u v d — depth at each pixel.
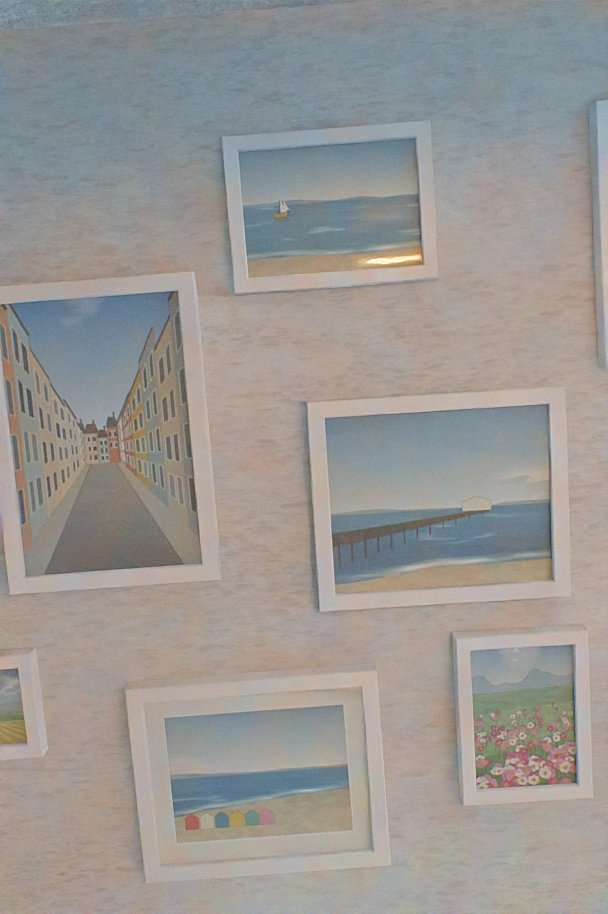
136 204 0.922
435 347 0.938
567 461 0.929
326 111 0.911
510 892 1.007
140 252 0.928
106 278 0.909
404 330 0.936
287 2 0.886
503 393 0.921
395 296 0.932
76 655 0.977
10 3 0.842
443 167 0.917
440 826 0.998
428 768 0.990
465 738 0.963
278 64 0.906
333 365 0.940
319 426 0.925
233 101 0.910
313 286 0.909
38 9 0.860
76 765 0.992
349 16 0.901
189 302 0.911
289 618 0.972
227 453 0.951
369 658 0.976
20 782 0.994
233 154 0.894
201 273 0.930
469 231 0.924
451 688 0.980
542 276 0.929
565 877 1.004
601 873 1.004
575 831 0.998
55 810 0.998
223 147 0.894
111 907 1.011
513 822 0.997
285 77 0.907
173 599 0.970
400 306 0.933
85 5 0.859
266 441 0.950
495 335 0.936
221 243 0.926
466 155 0.916
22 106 0.912
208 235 0.926
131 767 0.992
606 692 0.980
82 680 0.980
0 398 0.923
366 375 0.941
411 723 0.985
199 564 0.945
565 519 0.936
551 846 1.000
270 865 0.981
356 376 0.942
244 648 0.976
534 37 0.902
